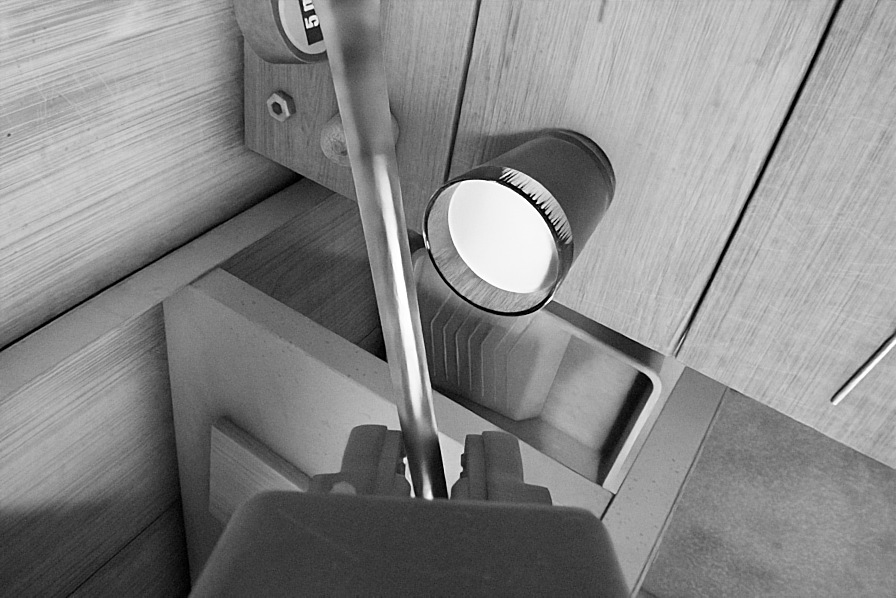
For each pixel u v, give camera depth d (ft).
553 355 2.873
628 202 1.495
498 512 0.208
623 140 1.439
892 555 4.568
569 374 2.929
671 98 1.354
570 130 1.487
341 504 0.208
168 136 1.780
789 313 1.427
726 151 1.347
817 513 4.717
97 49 1.505
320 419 1.823
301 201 2.176
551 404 3.054
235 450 2.020
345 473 0.434
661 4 1.287
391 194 0.530
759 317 1.463
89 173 1.627
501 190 1.303
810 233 1.336
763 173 1.334
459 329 2.927
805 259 1.362
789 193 1.322
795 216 1.336
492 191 1.314
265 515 0.200
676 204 1.444
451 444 1.607
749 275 1.433
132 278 1.817
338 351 1.749
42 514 1.973
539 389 2.992
